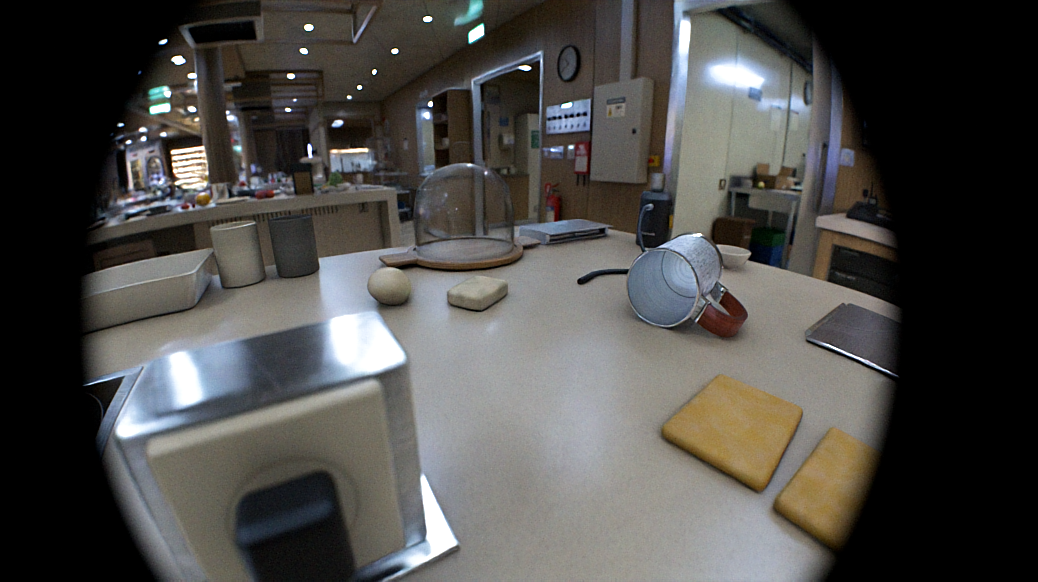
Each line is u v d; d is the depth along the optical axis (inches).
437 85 237.64
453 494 8.58
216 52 135.62
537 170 275.96
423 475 8.92
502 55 168.38
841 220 55.10
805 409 10.83
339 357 5.76
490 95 258.56
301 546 4.37
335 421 5.17
